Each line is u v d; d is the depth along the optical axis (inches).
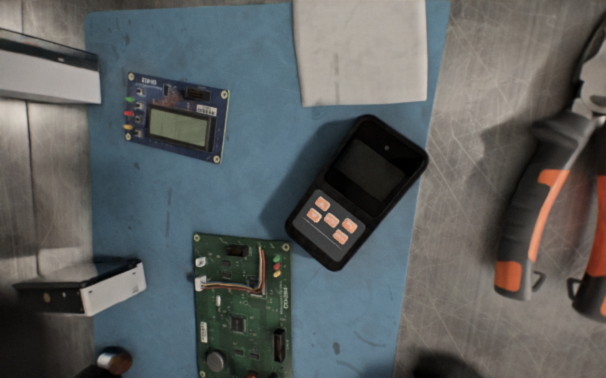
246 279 11.35
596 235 7.33
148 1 11.39
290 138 10.14
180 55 11.16
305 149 10.01
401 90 8.72
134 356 14.13
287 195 10.46
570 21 7.40
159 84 11.48
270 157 10.49
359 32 8.92
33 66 10.36
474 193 8.56
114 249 13.68
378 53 8.80
